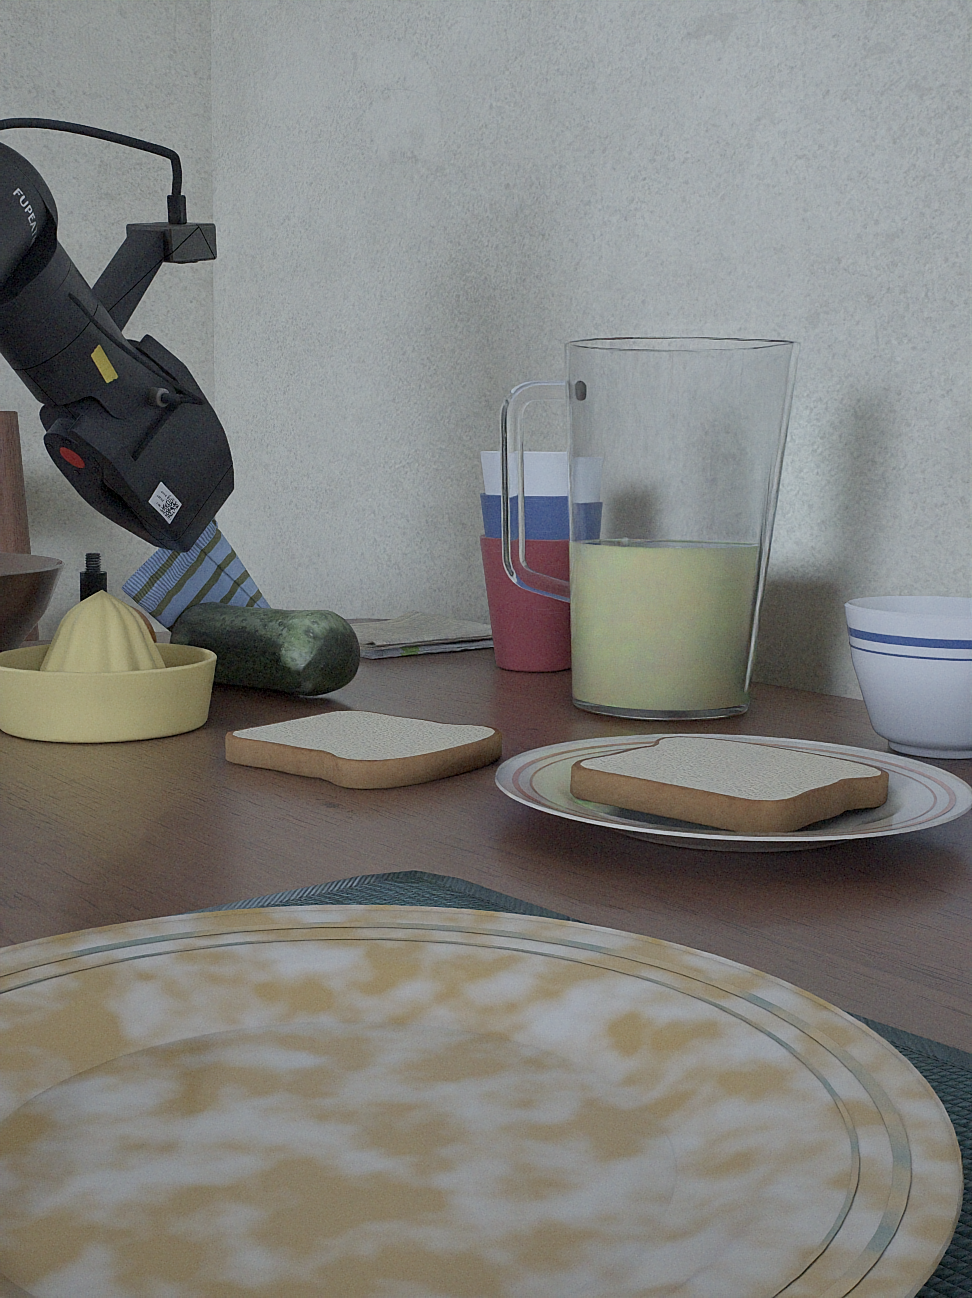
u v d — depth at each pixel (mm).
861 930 508
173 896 537
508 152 1266
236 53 1608
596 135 1180
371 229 1432
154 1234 294
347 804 676
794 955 483
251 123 1594
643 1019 387
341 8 1446
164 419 953
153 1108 350
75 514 1617
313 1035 394
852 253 996
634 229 1155
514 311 1274
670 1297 259
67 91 1562
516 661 1068
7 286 863
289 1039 391
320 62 1482
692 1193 311
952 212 934
